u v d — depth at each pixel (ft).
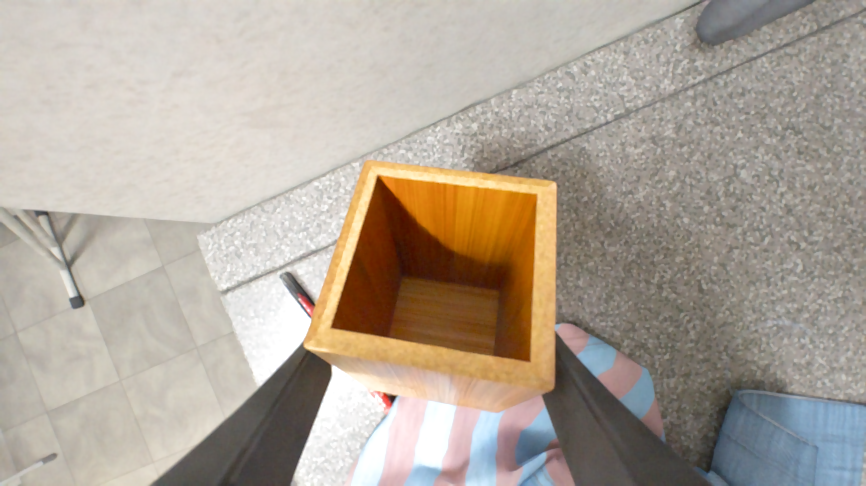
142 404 4.004
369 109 0.630
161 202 0.642
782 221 0.768
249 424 0.252
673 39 0.784
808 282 0.764
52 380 4.080
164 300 3.986
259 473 0.244
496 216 0.460
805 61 0.765
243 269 0.851
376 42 0.458
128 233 4.017
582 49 0.775
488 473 0.697
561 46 0.713
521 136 0.806
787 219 0.767
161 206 0.658
